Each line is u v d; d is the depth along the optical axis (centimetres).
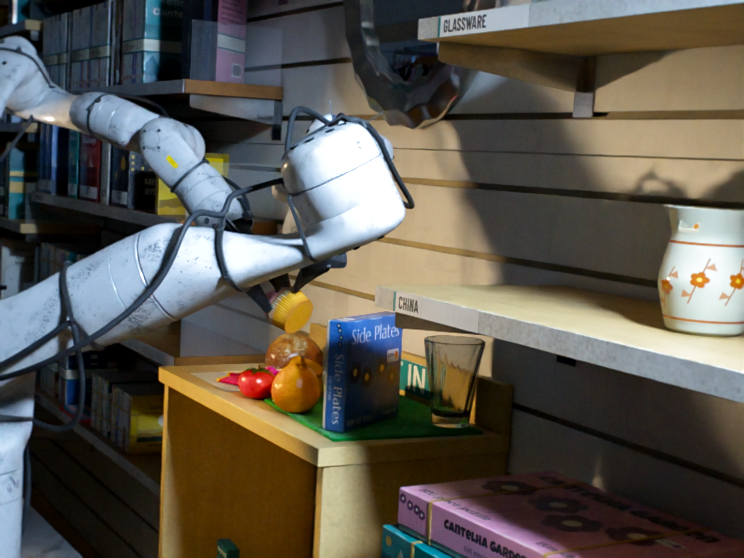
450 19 143.1
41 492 404.6
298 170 110.9
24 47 192.1
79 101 187.8
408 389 195.5
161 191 245.6
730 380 99.3
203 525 218.7
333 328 166.8
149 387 276.1
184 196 178.0
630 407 152.5
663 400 147.3
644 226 150.2
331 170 110.1
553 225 166.0
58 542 158.7
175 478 215.2
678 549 127.5
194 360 237.8
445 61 149.6
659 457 149.7
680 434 144.8
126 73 265.9
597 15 120.1
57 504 387.2
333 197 110.6
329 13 223.7
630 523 136.0
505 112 175.7
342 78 219.3
